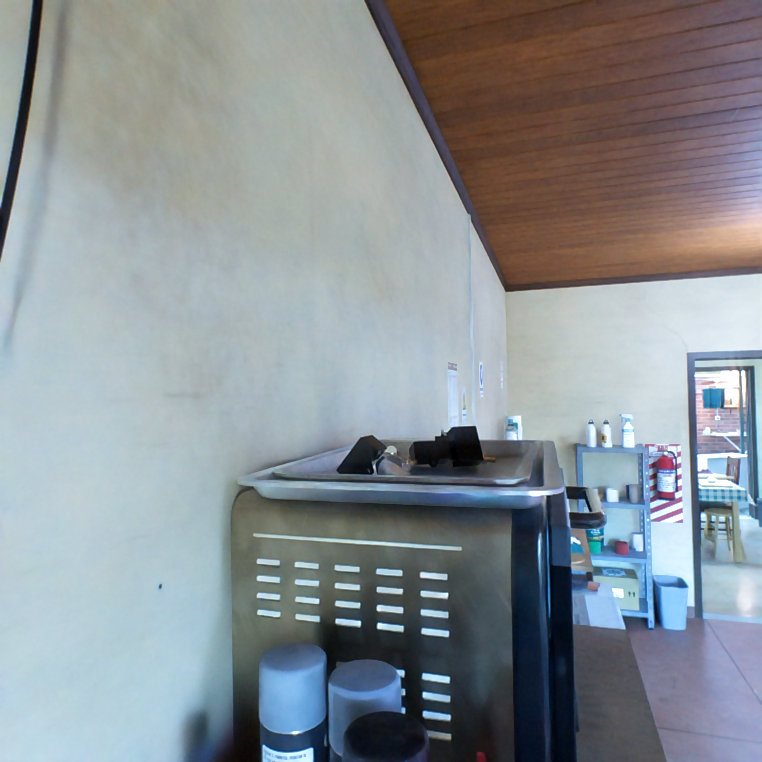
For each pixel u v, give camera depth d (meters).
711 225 3.066
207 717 0.601
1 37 0.392
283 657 0.516
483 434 3.011
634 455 4.414
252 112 0.724
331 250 0.975
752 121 1.867
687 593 4.040
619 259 3.836
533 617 0.511
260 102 0.745
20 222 0.402
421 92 1.617
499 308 4.150
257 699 0.600
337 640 0.573
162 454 0.543
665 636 3.953
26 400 0.404
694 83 1.626
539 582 0.511
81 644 0.445
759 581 5.028
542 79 1.590
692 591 4.275
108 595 0.473
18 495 0.396
